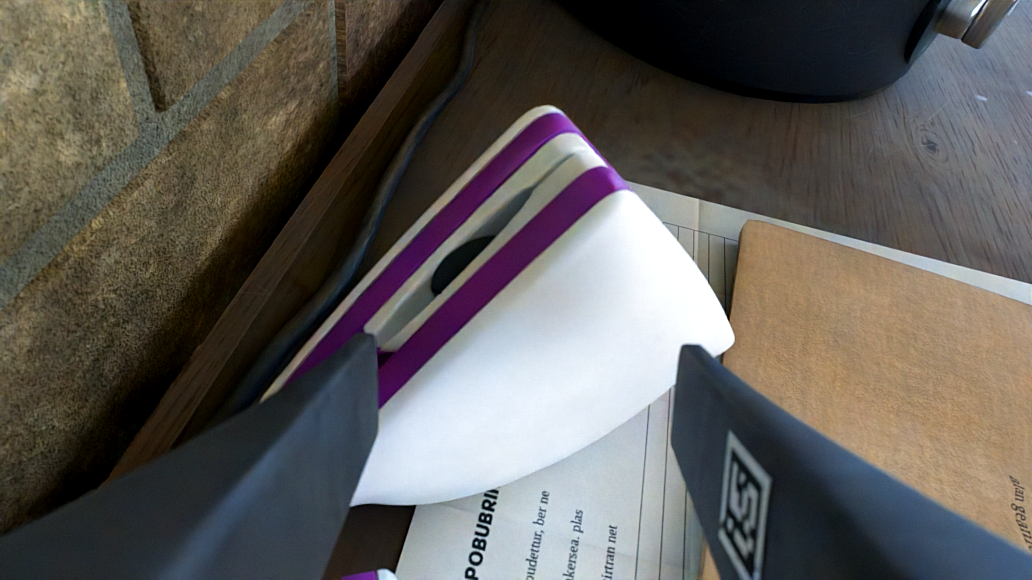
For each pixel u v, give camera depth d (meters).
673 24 0.333
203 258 0.237
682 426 0.109
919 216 0.303
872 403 0.220
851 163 0.323
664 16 0.333
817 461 0.069
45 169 0.155
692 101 0.338
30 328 0.164
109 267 0.187
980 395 0.226
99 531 0.053
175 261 0.220
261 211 0.272
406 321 0.142
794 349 0.229
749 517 0.076
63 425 0.186
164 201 0.204
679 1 0.324
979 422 0.221
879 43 0.330
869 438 0.211
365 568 0.169
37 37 0.142
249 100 0.238
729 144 0.318
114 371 0.203
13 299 0.159
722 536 0.085
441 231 0.135
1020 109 0.388
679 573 0.179
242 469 0.064
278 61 0.250
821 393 0.221
